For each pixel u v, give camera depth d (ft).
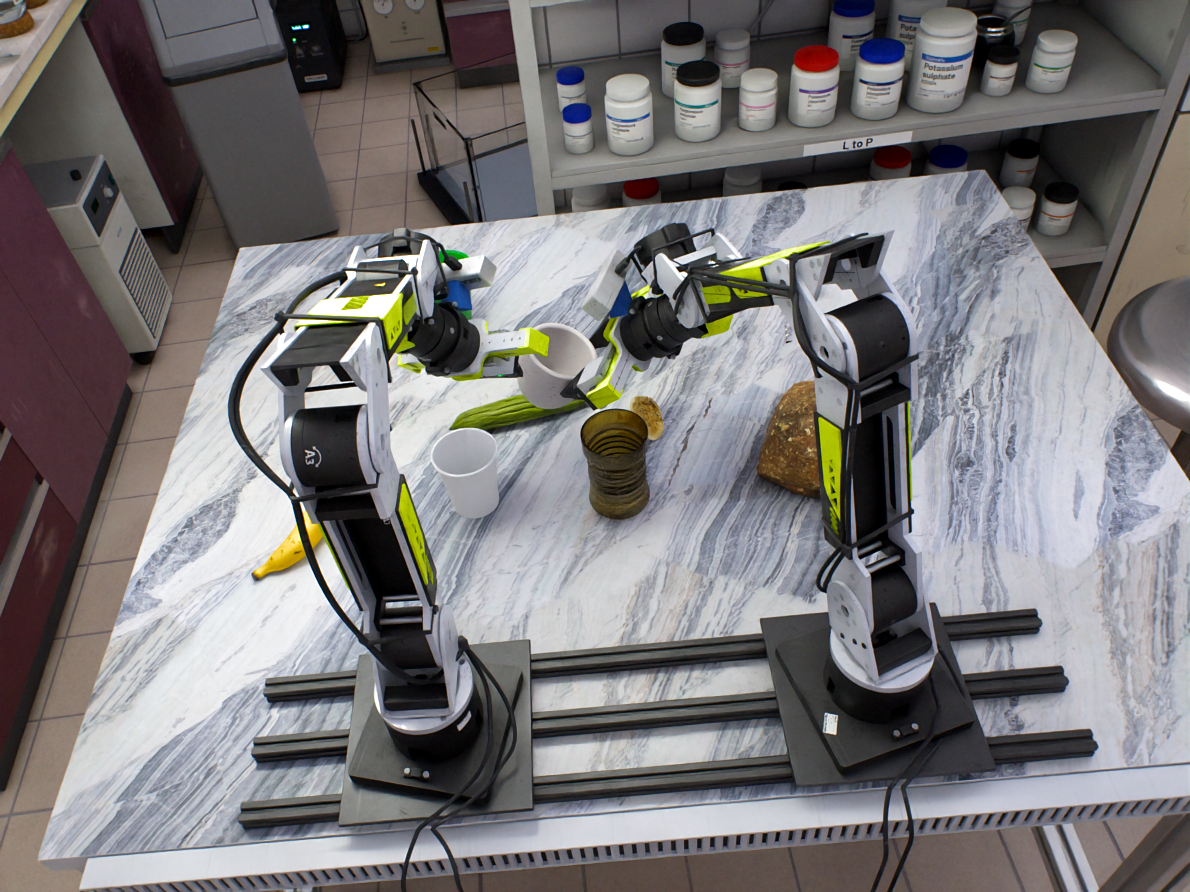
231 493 4.117
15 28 7.616
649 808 3.025
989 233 4.894
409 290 2.692
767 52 6.576
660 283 3.227
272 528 3.960
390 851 3.008
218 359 4.753
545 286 4.923
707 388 4.299
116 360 8.476
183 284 10.246
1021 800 2.941
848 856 5.617
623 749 3.160
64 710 6.770
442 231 5.355
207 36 8.968
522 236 5.251
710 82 5.594
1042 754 2.972
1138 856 3.990
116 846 3.088
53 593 6.983
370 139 12.066
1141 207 6.319
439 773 3.016
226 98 9.275
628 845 2.981
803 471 3.700
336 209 11.005
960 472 3.837
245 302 5.061
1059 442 3.898
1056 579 3.457
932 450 3.929
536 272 5.013
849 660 2.910
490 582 3.673
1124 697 3.128
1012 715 3.121
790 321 2.498
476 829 3.031
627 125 5.649
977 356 4.284
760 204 5.257
